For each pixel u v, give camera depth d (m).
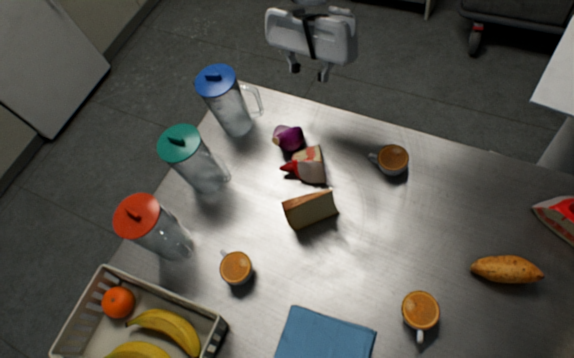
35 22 1.960
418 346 0.733
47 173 2.188
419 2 2.133
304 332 0.772
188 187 0.973
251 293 0.830
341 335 0.757
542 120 1.827
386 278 0.797
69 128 2.312
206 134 1.037
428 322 0.708
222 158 0.995
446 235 0.815
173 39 2.504
